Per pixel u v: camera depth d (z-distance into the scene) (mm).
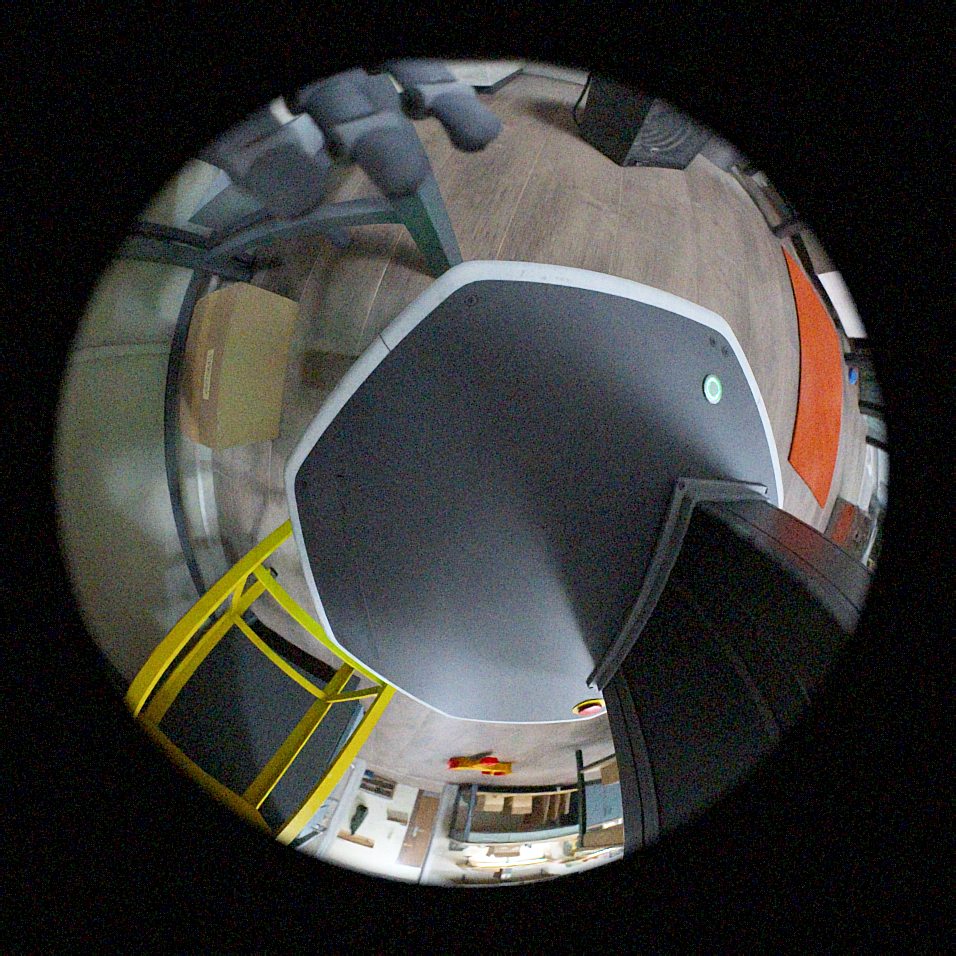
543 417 150
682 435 139
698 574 112
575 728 636
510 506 166
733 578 80
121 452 187
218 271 268
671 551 145
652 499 152
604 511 158
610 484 154
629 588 170
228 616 362
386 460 169
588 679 203
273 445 474
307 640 646
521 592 181
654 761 57
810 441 269
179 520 380
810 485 290
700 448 138
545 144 226
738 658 52
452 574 184
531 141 227
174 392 302
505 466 160
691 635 99
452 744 772
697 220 220
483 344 144
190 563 417
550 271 128
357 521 184
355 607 209
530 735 671
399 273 362
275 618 650
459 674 217
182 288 218
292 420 453
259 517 533
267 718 337
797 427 277
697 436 137
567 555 169
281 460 480
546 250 323
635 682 136
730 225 182
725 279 256
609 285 123
